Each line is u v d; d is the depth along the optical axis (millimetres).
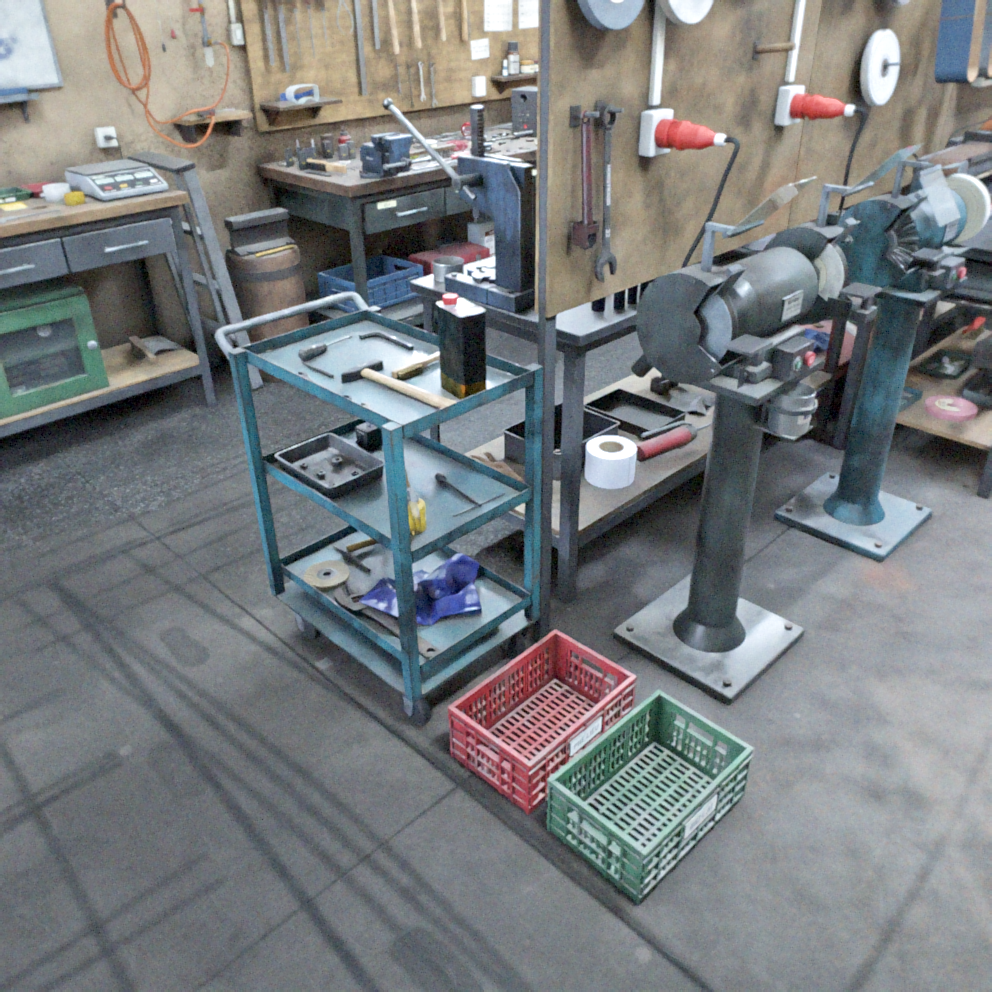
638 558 2792
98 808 1980
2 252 3016
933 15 2769
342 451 2320
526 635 2476
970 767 2045
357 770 2064
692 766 2045
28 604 2632
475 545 2869
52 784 2042
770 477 3224
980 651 2390
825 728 2157
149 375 3594
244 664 2388
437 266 2502
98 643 2473
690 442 2960
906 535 2837
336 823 1936
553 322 1984
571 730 1942
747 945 1681
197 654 2426
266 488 2266
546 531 2261
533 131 4600
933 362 3672
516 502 2078
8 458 3439
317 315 4246
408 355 2116
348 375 1971
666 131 1912
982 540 2851
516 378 1918
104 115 3565
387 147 3633
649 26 1852
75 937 1714
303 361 2093
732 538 2211
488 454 2847
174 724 2200
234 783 2036
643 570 2736
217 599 2640
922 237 2349
